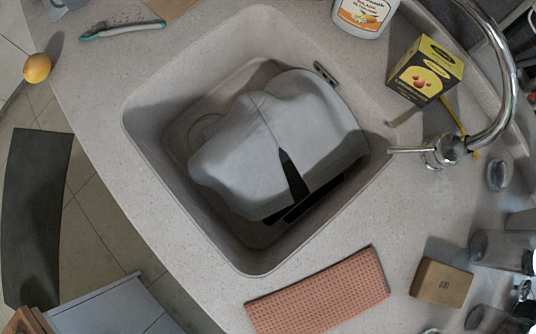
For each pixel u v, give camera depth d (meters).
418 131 0.427
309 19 0.451
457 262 0.400
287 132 0.486
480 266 0.398
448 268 0.370
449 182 0.417
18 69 1.218
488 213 0.409
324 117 0.496
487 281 0.394
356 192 0.422
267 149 0.484
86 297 0.771
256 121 0.483
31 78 0.396
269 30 0.517
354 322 0.392
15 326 0.437
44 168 1.330
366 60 0.441
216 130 0.593
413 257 0.403
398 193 0.415
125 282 1.072
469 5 0.191
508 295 0.388
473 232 0.406
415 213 0.411
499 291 0.390
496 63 0.477
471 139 0.339
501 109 0.250
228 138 0.486
